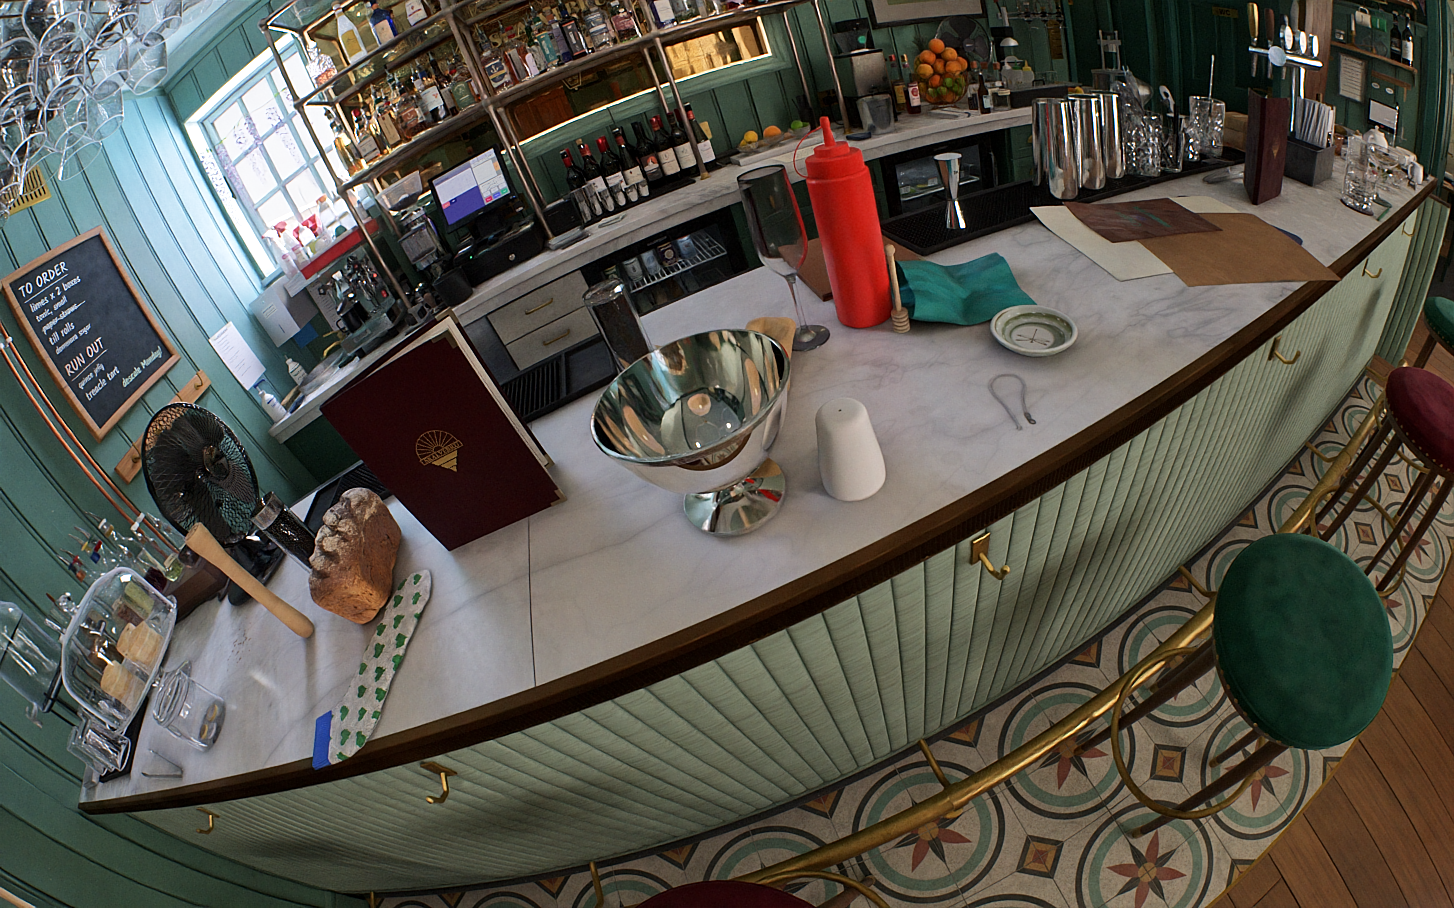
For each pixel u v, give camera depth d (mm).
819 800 1108
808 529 422
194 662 524
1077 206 717
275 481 1613
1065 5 2065
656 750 636
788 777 907
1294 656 386
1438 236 661
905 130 1837
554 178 2112
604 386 689
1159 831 756
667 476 353
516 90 1509
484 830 713
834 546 403
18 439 420
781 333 591
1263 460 954
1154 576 1027
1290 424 919
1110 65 2713
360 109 1452
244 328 1609
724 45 1937
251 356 1627
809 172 504
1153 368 430
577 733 547
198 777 348
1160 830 756
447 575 504
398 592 494
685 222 1852
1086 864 780
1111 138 712
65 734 349
